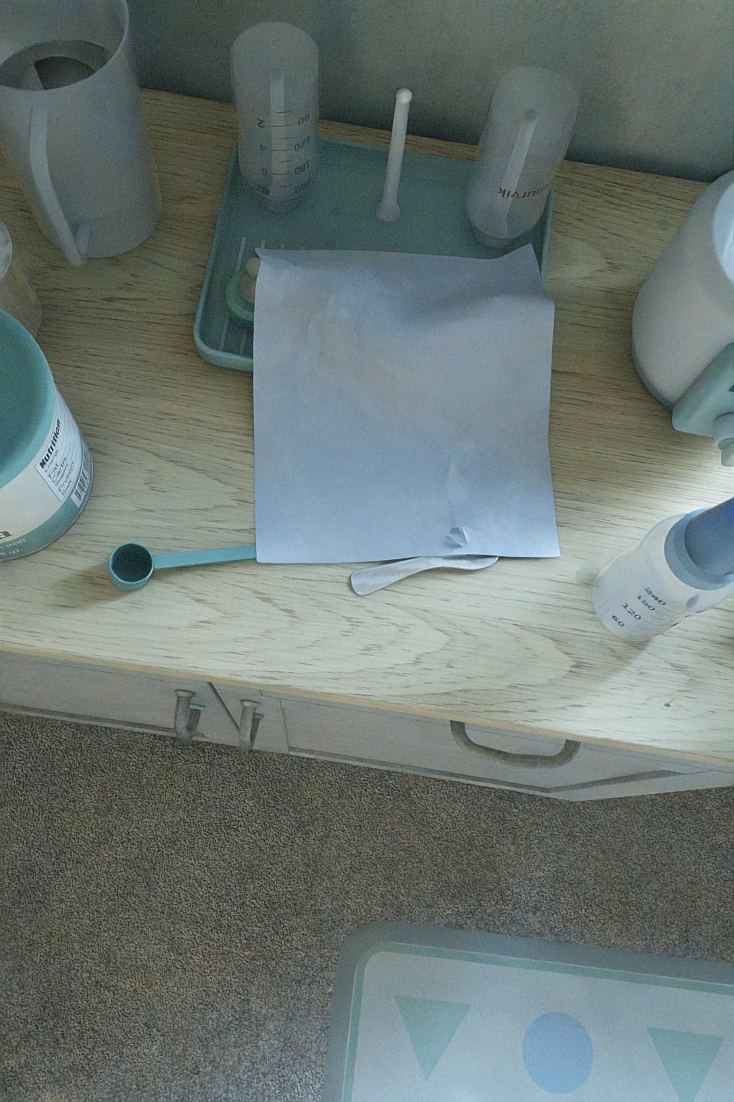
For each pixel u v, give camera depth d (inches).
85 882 55.72
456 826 57.92
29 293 26.01
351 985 54.69
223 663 24.53
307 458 26.34
